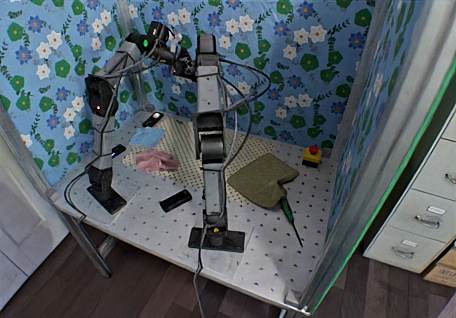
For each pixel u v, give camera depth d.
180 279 1.569
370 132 0.632
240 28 1.060
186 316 1.416
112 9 1.147
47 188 1.032
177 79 1.341
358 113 0.955
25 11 0.798
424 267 1.524
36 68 0.900
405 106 0.303
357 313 1.420
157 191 1.090
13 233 1.366
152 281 1.555
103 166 0.945
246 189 1.098
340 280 1.565
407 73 0.280
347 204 0.449
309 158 1.174
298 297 0.755
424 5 0.257
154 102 1.505
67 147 1.126
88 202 1.028
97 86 0.840
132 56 0.898
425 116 0.300
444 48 0.250
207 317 1.414
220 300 1.484
